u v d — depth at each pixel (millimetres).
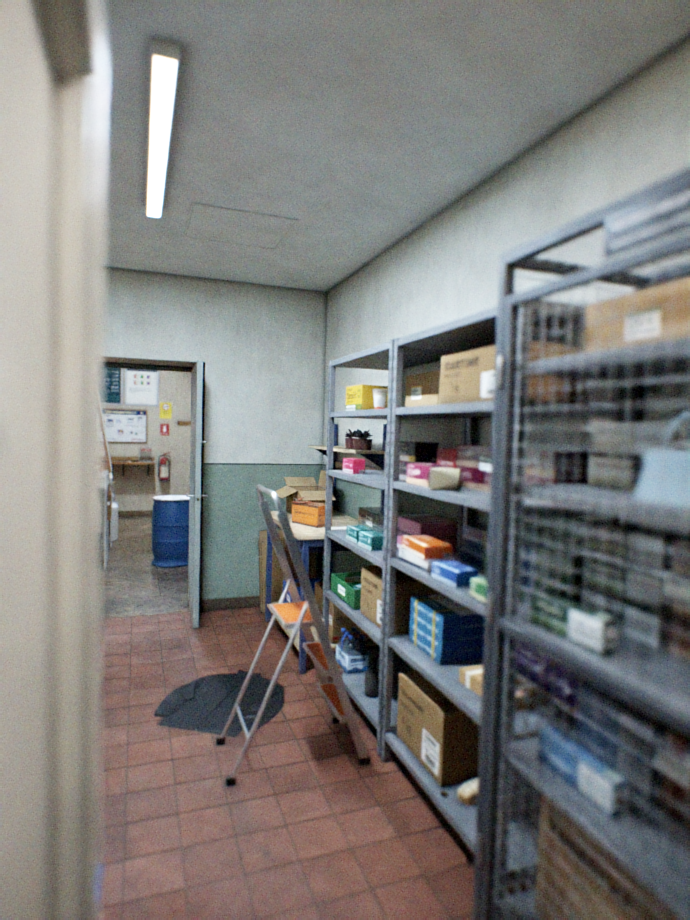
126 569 6185
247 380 4898
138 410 9735
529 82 1988
